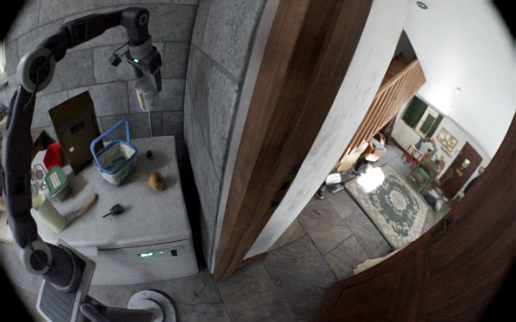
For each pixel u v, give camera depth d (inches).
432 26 21.46
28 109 2.93
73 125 15.78
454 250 10.81
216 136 14.13
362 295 25.92
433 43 29.49
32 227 3.10
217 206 17.35
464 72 25.50
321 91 8.59
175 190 24.58
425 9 17.15
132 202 20.13
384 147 112.20
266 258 50.10
